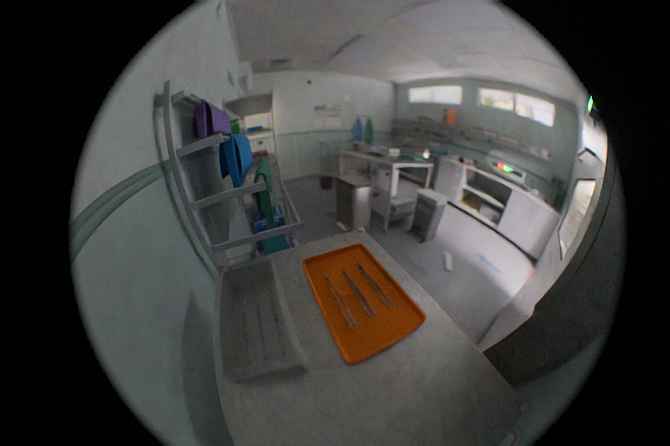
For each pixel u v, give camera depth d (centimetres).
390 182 169.6
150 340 12.4
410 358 23.4
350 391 19.1
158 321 17.9
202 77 40.5
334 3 44.7
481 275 143.0
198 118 38.3
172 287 28.6
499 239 197.4
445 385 17.9
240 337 25.1
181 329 25.6
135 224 16.9
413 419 13.9
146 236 21.2
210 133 48.9
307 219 234.2
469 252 174.9
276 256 45.4
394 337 27.0
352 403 17.3
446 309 116.5
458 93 211.4
